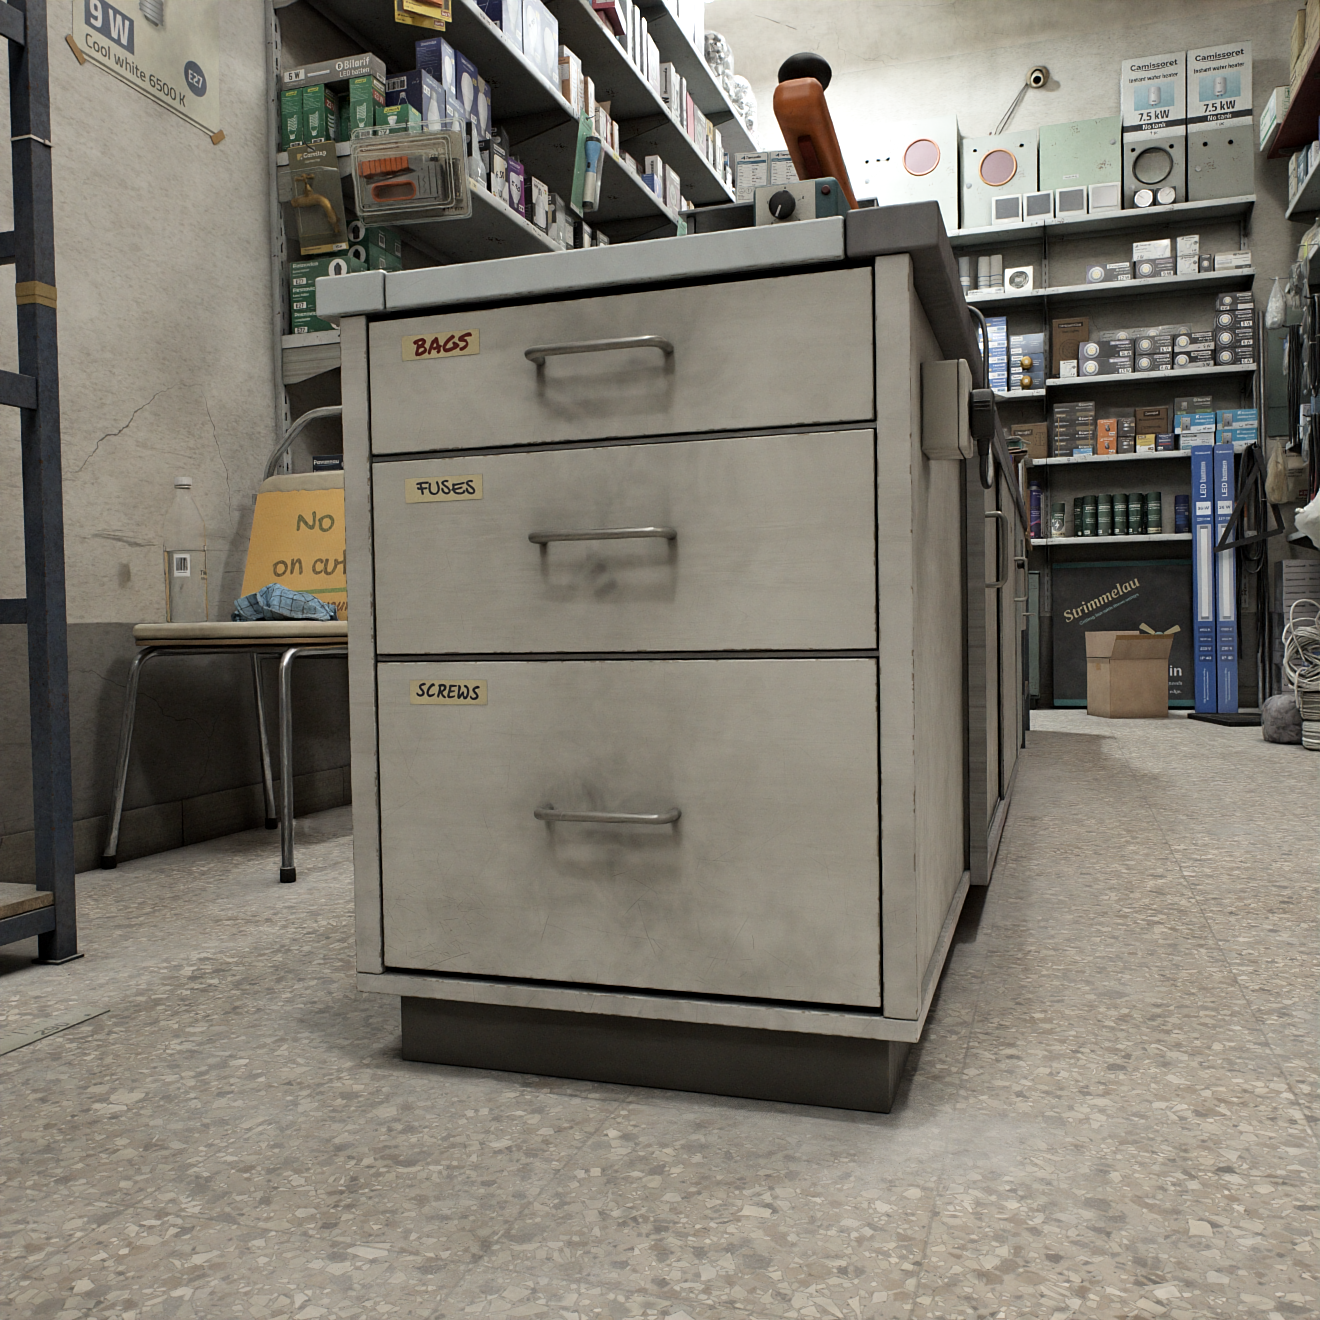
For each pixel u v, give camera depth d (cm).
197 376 260.1
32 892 163.3
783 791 107.4
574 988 115.4
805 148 115.4
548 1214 91.3
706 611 109.1
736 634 108.3
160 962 163.8
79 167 229.0
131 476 241.3
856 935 105.8
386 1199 94.1
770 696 107.5
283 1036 132.7
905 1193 93.6
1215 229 595.0
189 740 256.9
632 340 106.4
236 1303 79.8
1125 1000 140.2
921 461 117.7
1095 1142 102.2
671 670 110.4
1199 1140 102.2
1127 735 461.8
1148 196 577.3
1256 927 172.2
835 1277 81.8
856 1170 97.7
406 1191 95.4
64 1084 119.6
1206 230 596.3
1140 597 598.9
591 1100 113.2
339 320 121.4
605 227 468.4
